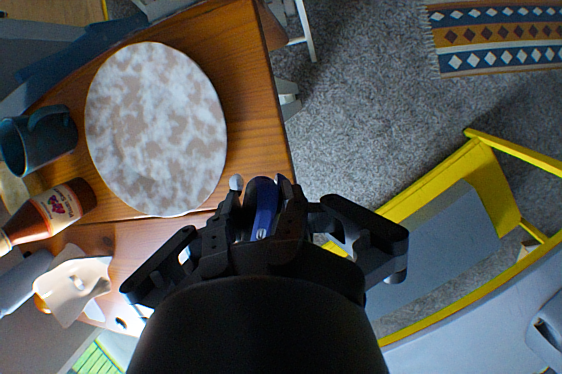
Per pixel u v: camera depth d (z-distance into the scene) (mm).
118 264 392
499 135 803
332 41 831
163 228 334
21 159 260
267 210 161
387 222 104
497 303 336
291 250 91
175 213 294
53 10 963
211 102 237
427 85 813
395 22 756
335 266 89
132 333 487
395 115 880
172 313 52
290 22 833
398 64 811
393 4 732
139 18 554
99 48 431
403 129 892
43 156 252
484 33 680
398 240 91
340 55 844
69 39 705
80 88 281
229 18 220
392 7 737
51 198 272
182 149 275
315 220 140
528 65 671
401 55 796
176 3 475
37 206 250
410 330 425
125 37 963
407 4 720
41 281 302
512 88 725
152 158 287
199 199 279
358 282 81
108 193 335
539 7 567
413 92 835
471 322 360
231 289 54
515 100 737
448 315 385
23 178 301
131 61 239
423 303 1164
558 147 739
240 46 229
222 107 255
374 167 970
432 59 774
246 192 177
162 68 238
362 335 51
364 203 1033
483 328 361
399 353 419
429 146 892
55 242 427
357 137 942
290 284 57
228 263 94
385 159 949
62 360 546
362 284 82
